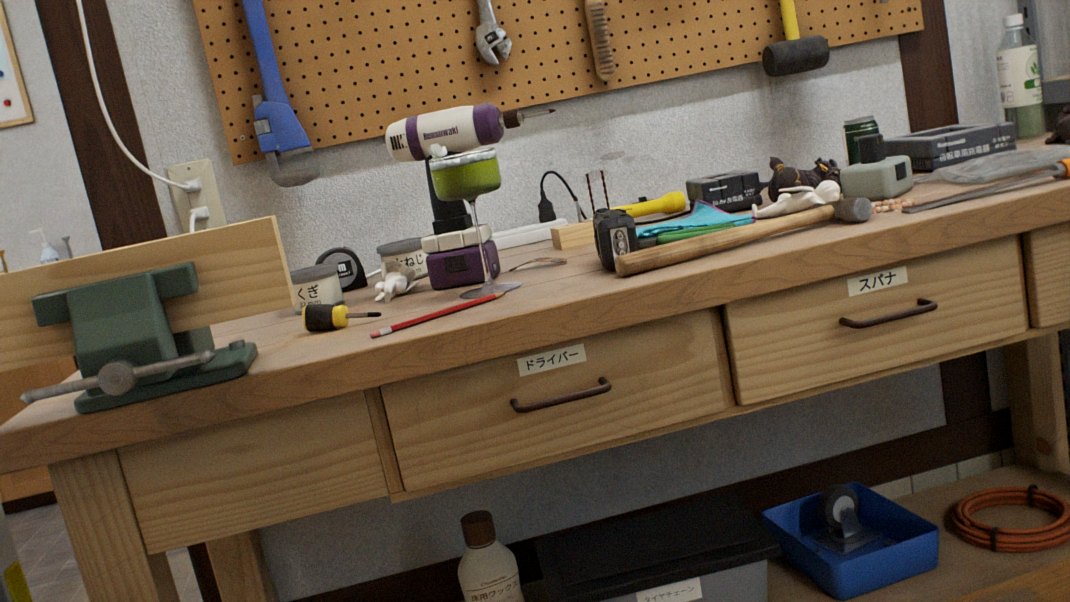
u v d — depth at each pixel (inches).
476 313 39.21
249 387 35.93
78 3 49.90
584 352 39.29
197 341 36.75
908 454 69.15
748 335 40.54
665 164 62.84
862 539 62.18
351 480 38.97
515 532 64.64
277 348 40.46
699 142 63.05
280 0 56.14
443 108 58.79
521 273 47.75
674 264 41.33
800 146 64.39
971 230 40.55
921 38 64.67
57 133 143.02
